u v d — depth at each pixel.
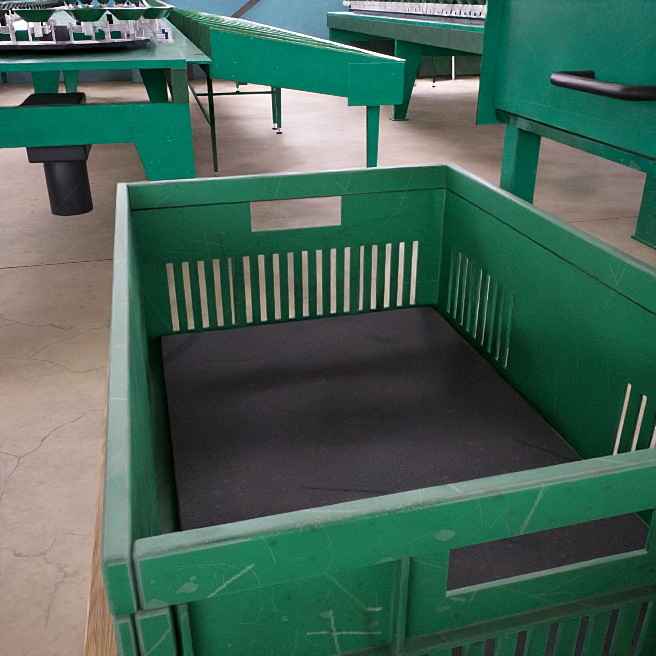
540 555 0.479
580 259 0.573
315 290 0.830
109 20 2.765
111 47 3.039
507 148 0.777
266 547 0.258
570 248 0.585
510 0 0.663
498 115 0.730
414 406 0.652
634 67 0.504
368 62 2.902
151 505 0.432
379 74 2.932
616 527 0.504
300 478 0.555
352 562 0.273
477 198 0.741
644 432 0.520
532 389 0.674
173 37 4.216
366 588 0.293
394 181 0.797
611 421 0.557
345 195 0.792
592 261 0.558
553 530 0.501
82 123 2.581
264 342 0.772
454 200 0.797
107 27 2.736
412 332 0.794
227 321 0.817
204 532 0.256
